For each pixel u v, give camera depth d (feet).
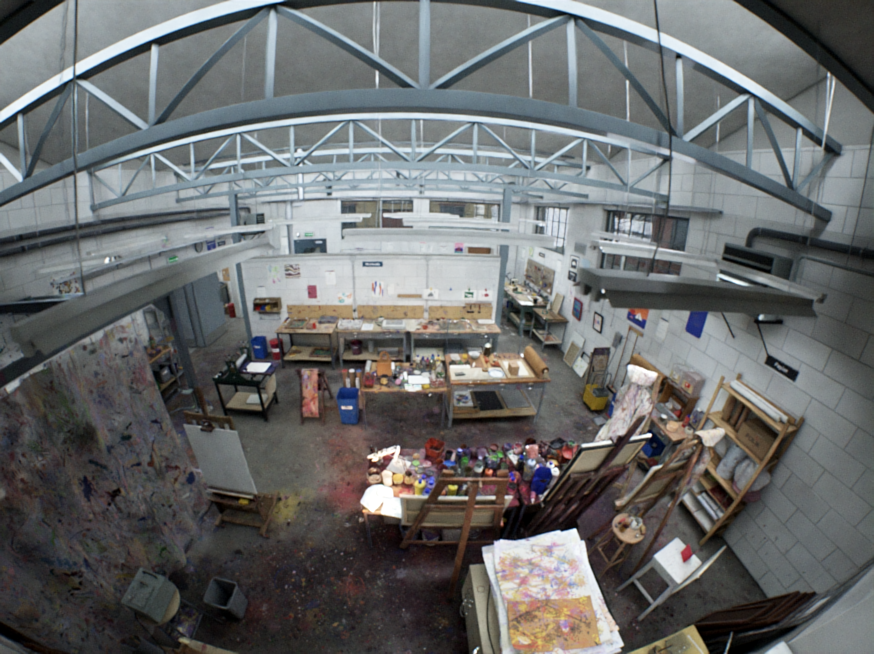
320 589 7.258
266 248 5.666
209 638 5.088
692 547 7.028
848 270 3.433
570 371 19.927
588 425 14.502
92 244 11.228
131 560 4.735
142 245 15.158
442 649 5.665
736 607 4.312
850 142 2.904
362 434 14.361
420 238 6.783
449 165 10.940
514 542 6.395
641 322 13.817
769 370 6.416
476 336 19.743
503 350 23.128
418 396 17.497
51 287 8.897
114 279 13.090
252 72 6.784
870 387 2.993
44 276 8.455
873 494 2.418
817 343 4.663
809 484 4.227
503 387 14.016
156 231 16.313
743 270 5.935
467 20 5.425
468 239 6.803
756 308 2.558
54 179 3.772
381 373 14.938
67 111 5.569
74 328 1.715
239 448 7.999
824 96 3.165
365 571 7.982
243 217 28.278
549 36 5.548
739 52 3.793
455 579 6.683
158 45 3.255
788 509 4.677
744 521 6.188
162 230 16.899
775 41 2.966
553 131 10.344
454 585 6.797
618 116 8.171
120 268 13.497
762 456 5.590
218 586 6.155
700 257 6.942
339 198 30.881
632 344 14.551
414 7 5.102
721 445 8.127
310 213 31.381
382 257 19.790
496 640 4.607
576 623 4.080
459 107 3.818
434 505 6.403
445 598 7.146
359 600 7.039
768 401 6.093
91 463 4.525
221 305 24.851
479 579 6.117
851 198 3.247
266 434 13.880
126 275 14.017
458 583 7.601
